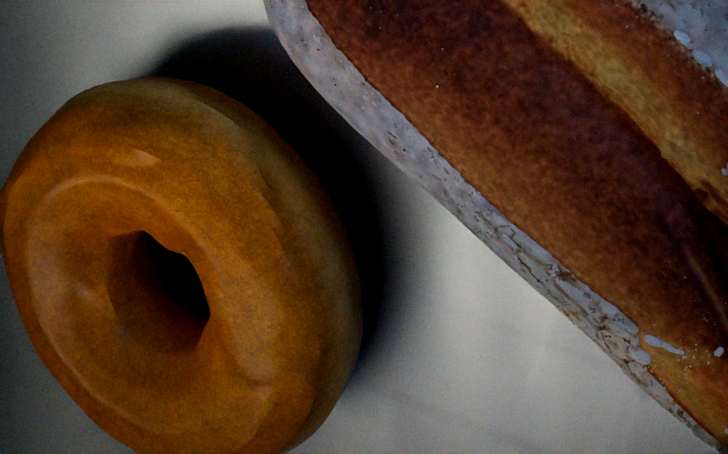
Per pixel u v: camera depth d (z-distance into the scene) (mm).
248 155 449
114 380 484
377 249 470
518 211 382
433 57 383
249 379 454
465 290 459
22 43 516
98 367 485
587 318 384
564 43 374
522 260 389
